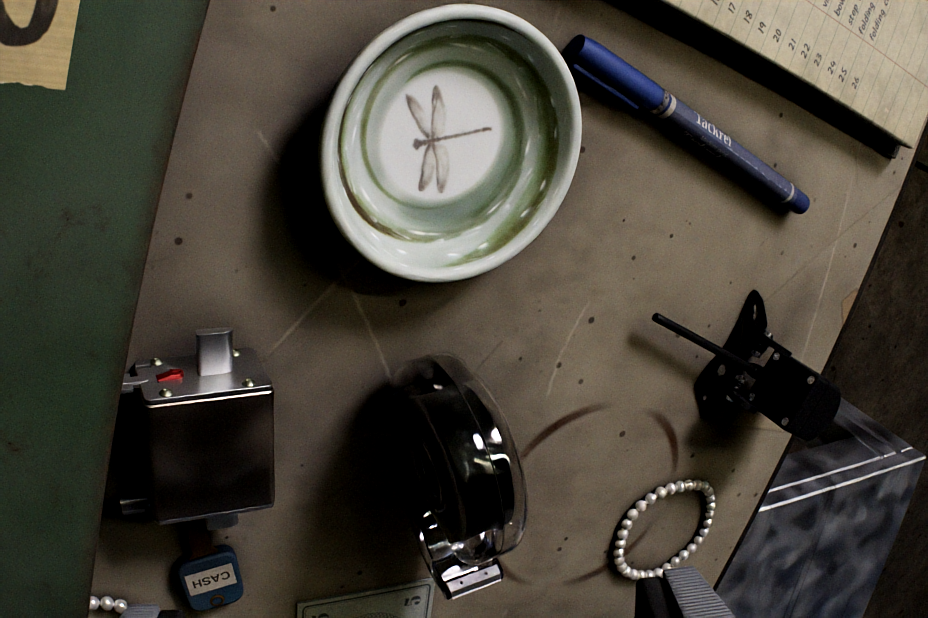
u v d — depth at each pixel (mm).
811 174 415
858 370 1741
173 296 307
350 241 302
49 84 180
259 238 313
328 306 335
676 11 334
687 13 332
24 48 174
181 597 359
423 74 304
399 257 317
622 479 442
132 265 205
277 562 373
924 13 388
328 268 329
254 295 321
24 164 184
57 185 190
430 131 314
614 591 477
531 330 380
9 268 192
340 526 379
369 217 313
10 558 219
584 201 365
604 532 453
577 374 401
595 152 358
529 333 380
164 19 186
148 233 204
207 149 292
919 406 1912
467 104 316
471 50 306
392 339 353
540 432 405
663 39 350
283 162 306
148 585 350
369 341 349
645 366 417
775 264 428
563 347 391
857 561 710
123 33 183
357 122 300
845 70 379
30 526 218
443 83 309
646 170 372
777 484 645
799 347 462
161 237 297
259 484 318
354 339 346
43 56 177
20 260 192
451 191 328
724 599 638
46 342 202
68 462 217
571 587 460
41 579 226
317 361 342
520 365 385
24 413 206
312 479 363
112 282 204
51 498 218
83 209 194
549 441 410
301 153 307
